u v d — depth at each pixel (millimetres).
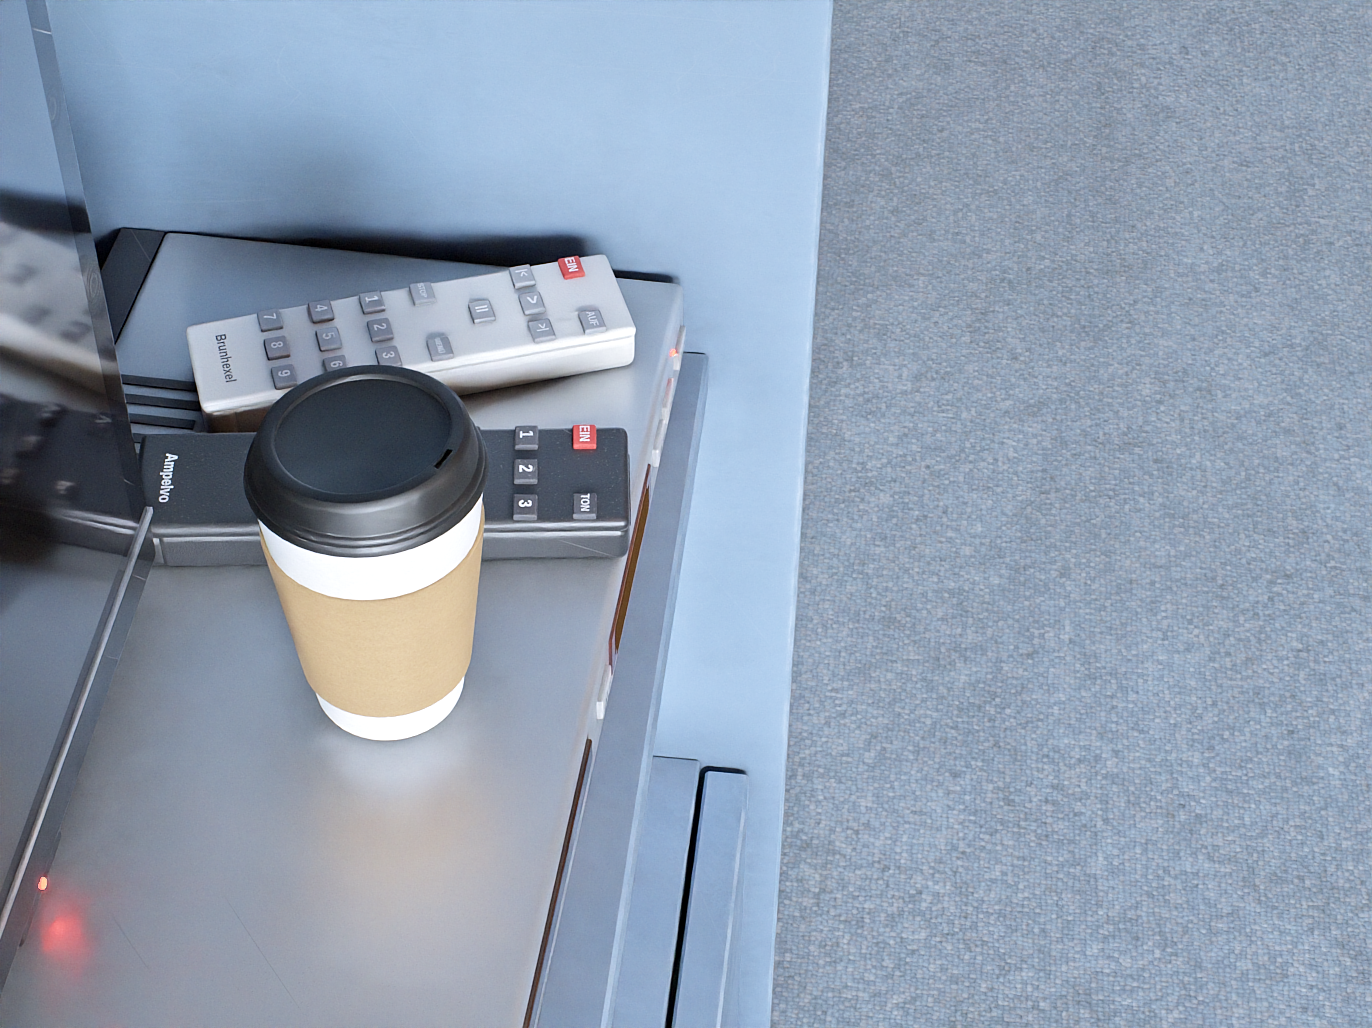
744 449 957
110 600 729
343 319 849
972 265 2064
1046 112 2211
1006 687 1748
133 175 894
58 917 699
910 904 1619
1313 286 2051
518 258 902
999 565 1829
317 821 724
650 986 1011
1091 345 1997
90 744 742
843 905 1618
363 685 716
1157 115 2210
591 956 739
